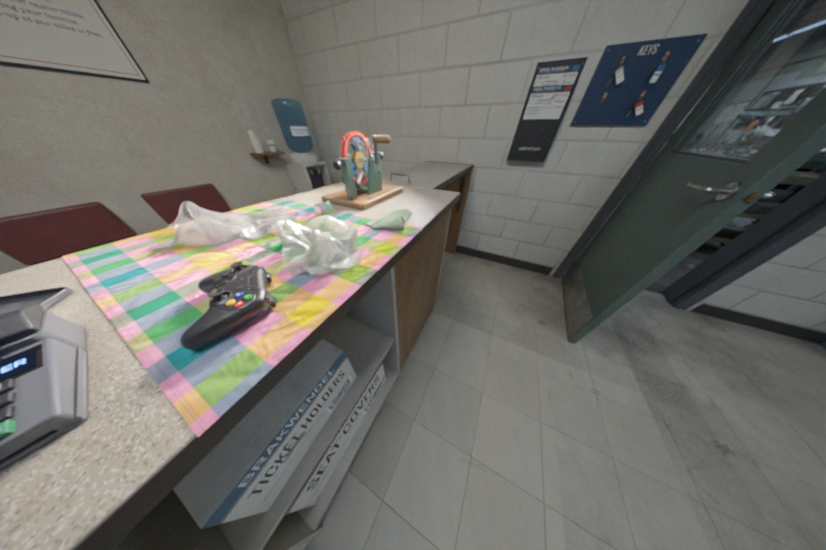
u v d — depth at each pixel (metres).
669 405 0.968
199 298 0.298
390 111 1.639
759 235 1.163
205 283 0.286
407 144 1.738
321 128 2.055
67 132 0.972
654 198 0.984
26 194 0.932
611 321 1.403
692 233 0.708
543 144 1.274
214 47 1.309
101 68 0.995
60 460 0.151
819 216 0.969
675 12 0.845
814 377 1.077
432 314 1.452
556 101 1.145
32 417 0.154
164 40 1.133
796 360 1.160
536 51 1.090
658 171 1.037
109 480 0.143
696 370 1.112
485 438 0.864
